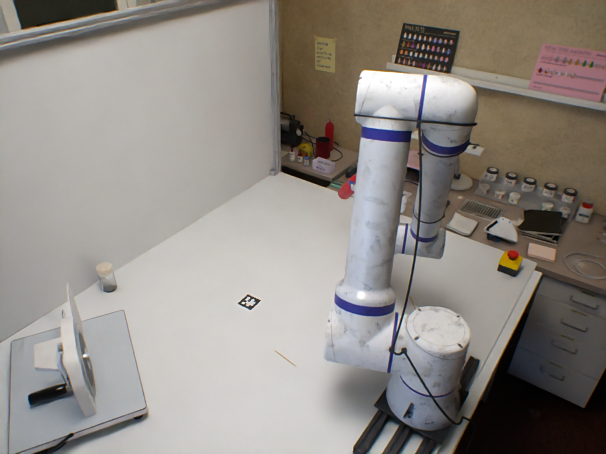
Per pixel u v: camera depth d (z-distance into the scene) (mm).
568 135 2355
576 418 2366
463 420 1380
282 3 2928
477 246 2039
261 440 1328
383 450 1304
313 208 2279
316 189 2421
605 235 2294
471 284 1845
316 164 2834
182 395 1445
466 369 1484
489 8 2298
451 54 2464
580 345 2193
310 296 1792
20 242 1552
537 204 2505
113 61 1601
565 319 2176
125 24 1591
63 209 1636
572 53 2181
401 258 1974
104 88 1608
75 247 1725
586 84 2178
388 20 2603
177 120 1909
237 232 2122
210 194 2215
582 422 2348
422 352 1196
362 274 1214
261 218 2211
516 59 2333
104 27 1536
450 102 1071
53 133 1518
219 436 1338
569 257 2159
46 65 1431
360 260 1209
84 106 1572
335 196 2367
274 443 1321
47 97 1465
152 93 1769
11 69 1357
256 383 1480
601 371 2193
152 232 2003
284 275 1888
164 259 1969
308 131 3266
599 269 2091
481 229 2334
